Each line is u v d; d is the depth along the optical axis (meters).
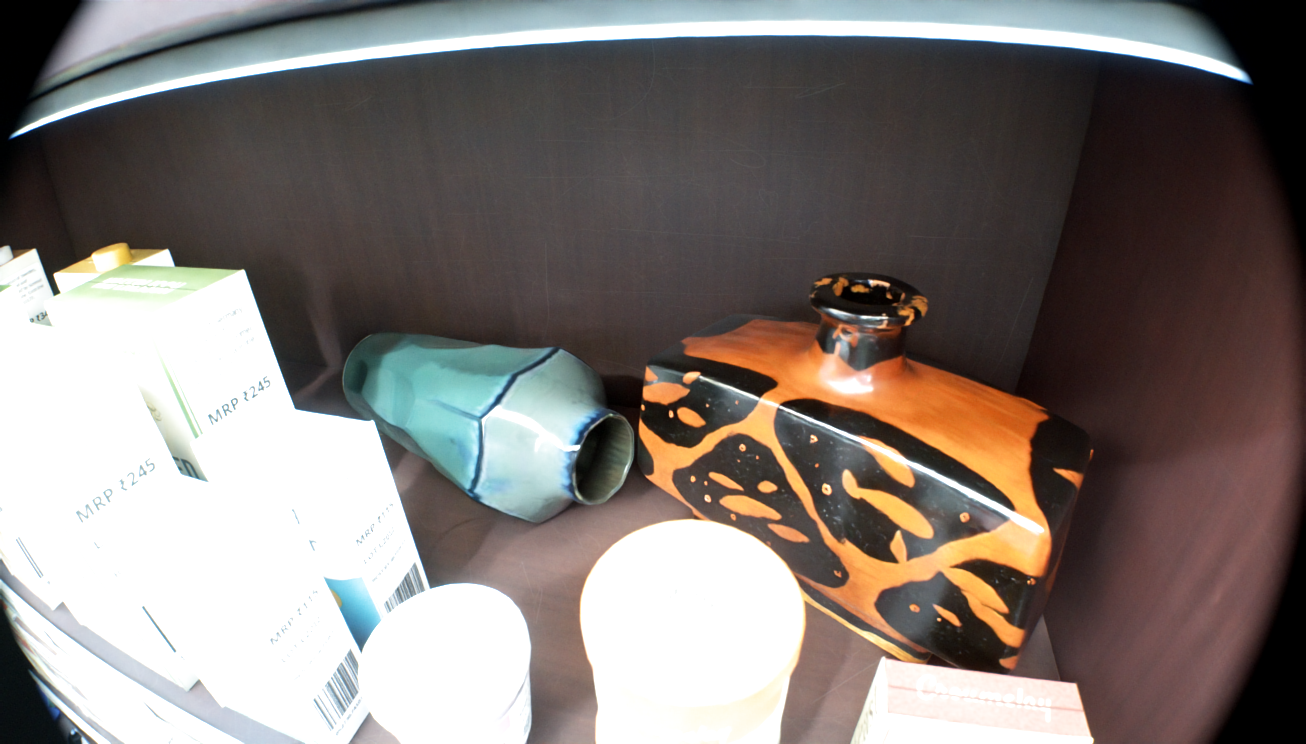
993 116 0.370
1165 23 0.062
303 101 0.508
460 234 0.533
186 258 0.656
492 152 0.485
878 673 0.227
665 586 0.196
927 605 0.282
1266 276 0.182
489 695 0.230
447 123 0.482
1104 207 0.328
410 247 0.556
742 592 0.193
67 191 0.667
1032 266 0.409
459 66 0.455
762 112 0.412
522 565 0.408
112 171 0.623
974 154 0.385
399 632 0.257
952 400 0.298
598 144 0.457
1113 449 0.295
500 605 0.269
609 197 0.476
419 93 0.475
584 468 0.470
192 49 0.104
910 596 0.287
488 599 0.272
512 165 0.486
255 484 0.289
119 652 0.339
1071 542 0.329
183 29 0.084
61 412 0.243
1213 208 0.219
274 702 0.273
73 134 0.614
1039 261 0.406
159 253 0.433
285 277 0.623
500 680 0.236
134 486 0.257
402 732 0.220
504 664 0.242
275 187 0.566
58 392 0.241
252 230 0.603
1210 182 0.221
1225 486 0.199
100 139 0.604
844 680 0.324
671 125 0.434
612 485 0.413
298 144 0.533
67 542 0.263
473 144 0.486
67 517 0.248
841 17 0.075
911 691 0.210
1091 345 0.334
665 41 0.406
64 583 0.313
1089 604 0.296
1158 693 0.217
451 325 0.590
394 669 0.240
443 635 0.255
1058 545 0.264
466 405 0.391
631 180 0.464
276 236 0.598
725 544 0.212
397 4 0.090
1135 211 0.290
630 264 0.501
